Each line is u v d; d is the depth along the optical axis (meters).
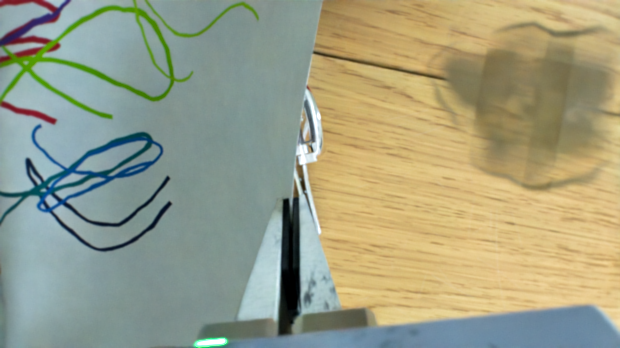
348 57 0.224
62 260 0.187
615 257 0.233
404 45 0.225
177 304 0.198
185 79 0.188
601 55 0.233
